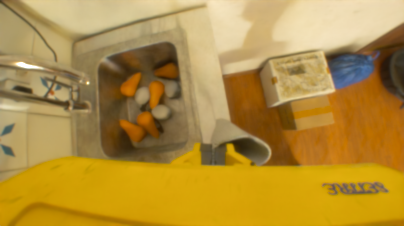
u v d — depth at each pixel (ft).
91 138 1.707
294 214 0.164
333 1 2.002
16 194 0.176
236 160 0.338
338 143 3.999
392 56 3.662
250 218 0.165
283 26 2.517
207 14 1.777
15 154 1.118
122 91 2.161
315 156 4.030
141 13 1.811
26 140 1.234
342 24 2.618
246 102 4.483
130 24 1.954
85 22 1.750
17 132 1.168
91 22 1.773
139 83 2.368
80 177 0.232
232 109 4.500
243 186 0.216
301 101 3.540
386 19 2.535
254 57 3.600
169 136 2.189
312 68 3.483
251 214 0.170
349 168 0.234
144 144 2.214
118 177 0.236
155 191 0.209
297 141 4.152
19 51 1.266
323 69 3.447
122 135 2.090
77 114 1.771
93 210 0.173
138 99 2.134
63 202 0.180
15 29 1.235
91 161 0.279
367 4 2.090
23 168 1.163
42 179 0.217
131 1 1.613
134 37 1.848
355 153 3.894
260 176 0.235
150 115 2.103
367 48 3.804
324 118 3.418
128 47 1.827
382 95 4.013
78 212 0.171
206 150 0.386
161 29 1.818
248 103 4.472
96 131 1.712
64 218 0.165
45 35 1.561
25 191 0.187
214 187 0.216
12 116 1.148
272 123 4.308
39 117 1.396
